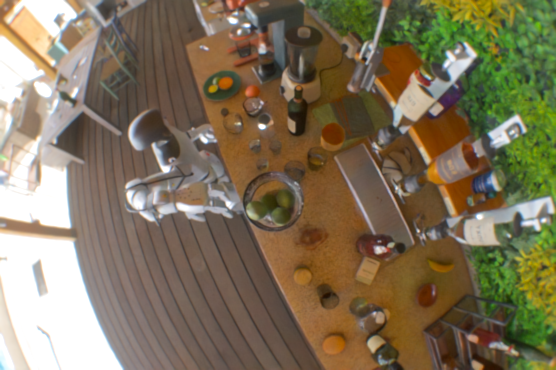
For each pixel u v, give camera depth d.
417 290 0.784
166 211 0.492
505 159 0.453
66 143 1.766
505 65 0.311
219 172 1.424
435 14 0.431
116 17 1.553
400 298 0.779
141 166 1.920
